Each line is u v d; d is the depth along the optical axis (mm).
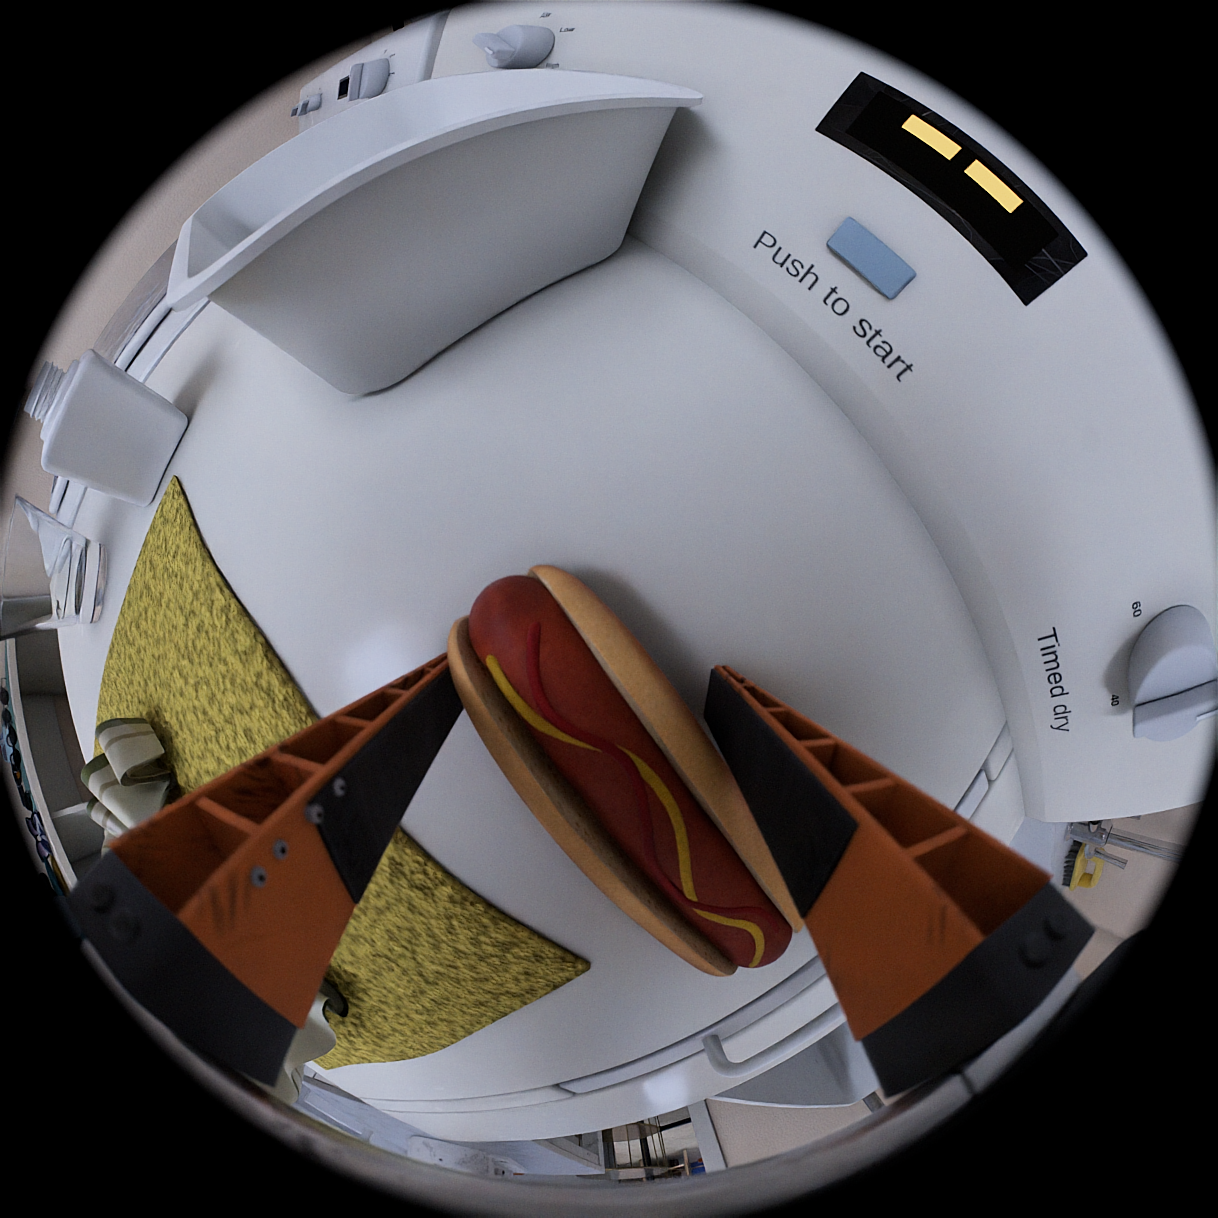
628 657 85
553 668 82
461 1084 91
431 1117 80
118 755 60
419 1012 94
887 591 121
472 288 94
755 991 107
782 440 122
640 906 79
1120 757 51
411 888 100
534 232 84
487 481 115
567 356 120
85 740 81
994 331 53
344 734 56
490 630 82
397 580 111
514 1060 97
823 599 119
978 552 104
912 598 122
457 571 112
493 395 117
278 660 105
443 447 115
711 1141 244
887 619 121
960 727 121
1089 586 62
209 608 101
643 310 123
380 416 114
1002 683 119
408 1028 92
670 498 118
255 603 106
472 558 113
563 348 120
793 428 123
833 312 95
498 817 108
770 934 81
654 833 80
